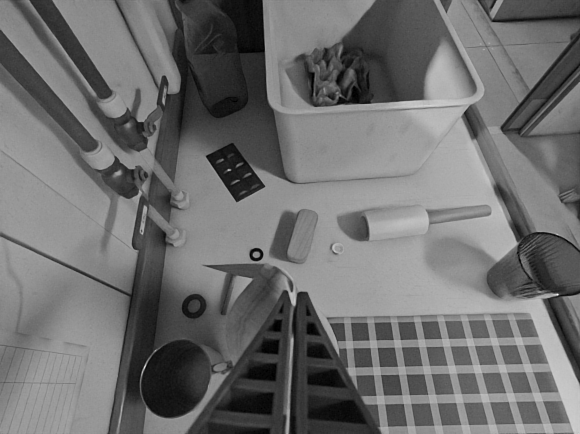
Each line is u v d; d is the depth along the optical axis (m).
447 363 0.443
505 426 0.408
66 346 0.299
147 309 0.446
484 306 0.481
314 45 0.721
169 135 0.584
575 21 2.291
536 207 1.577
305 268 0.514
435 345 0.454
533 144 1.765
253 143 0.638
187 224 0.554
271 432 0.083
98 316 0.354
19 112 0.265
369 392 0.428
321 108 0.407
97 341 0.349
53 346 0.283
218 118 0.672
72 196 0.324
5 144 0.249
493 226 0.544
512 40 2.199
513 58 2.109
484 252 0.522
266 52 0.461
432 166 0.606
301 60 0.748
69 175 0.322
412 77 0.604
